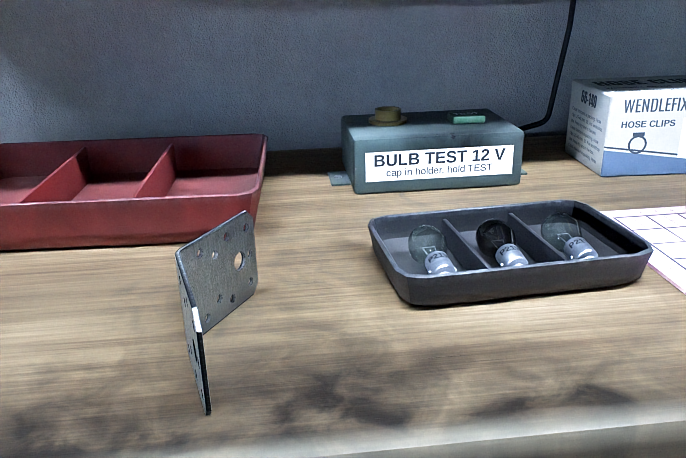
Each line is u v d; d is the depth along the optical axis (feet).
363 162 1.830
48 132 2.283
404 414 0.957
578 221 1.535
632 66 2.433
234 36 2.234
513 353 1.098
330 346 1.132
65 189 1.805
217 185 1.944
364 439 0.909
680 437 0.941
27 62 2.190
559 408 0.961
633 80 2.085
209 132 2.346
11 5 2.120
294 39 2.260
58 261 1.494
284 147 2.398
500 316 1.213
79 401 1.006
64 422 0.960
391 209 1.755
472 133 1.842
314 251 1.510
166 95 2.281
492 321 1.197
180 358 1.109
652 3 2.354
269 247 1.538
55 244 1.535
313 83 2.323
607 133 1.913
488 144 1.852
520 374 1.042
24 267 1.468
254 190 1.524
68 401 1.006
